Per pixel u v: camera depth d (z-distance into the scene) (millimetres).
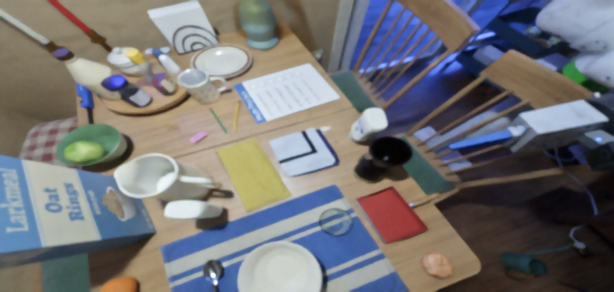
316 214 509
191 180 401
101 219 392
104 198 434
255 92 682
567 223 1159
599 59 419
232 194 539
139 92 586
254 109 652
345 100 665
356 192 534
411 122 1472
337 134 610
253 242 485
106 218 404
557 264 1074
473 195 1238
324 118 636
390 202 519
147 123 642
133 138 620
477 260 461
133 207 491
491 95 1561
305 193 536
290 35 810
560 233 1138
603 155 341
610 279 1041
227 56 752
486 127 833
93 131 577
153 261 474
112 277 462
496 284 1042
